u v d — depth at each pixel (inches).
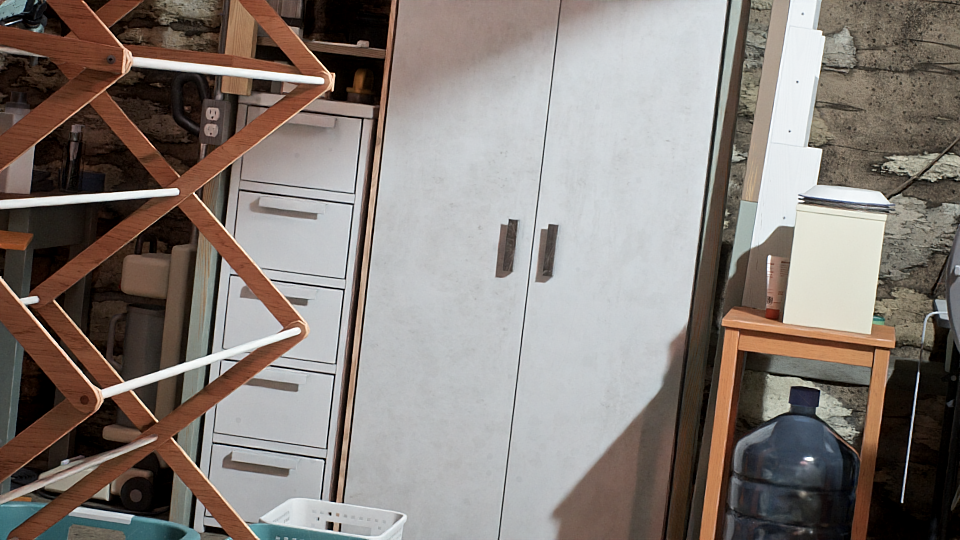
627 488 202.56
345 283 207.58
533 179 202.63
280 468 209.41
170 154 235.30
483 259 203.87
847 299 180.53
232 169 208.88
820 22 222.16
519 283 203.38
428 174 204.39
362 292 206.16
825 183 223.03
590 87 201.23
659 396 201.58
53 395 239.40
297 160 207.52
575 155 201.81
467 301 204.35
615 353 202.10
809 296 181.08
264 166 208.13
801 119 192.26
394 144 204.82
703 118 199.52
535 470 204.03
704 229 199.93
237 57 128.81
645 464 202.14
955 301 154.43
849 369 211.19
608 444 202.66
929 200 221.49
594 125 201.35
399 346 205.75
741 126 224.24
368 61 230.90
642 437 202.06
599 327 202.24
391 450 206.41
